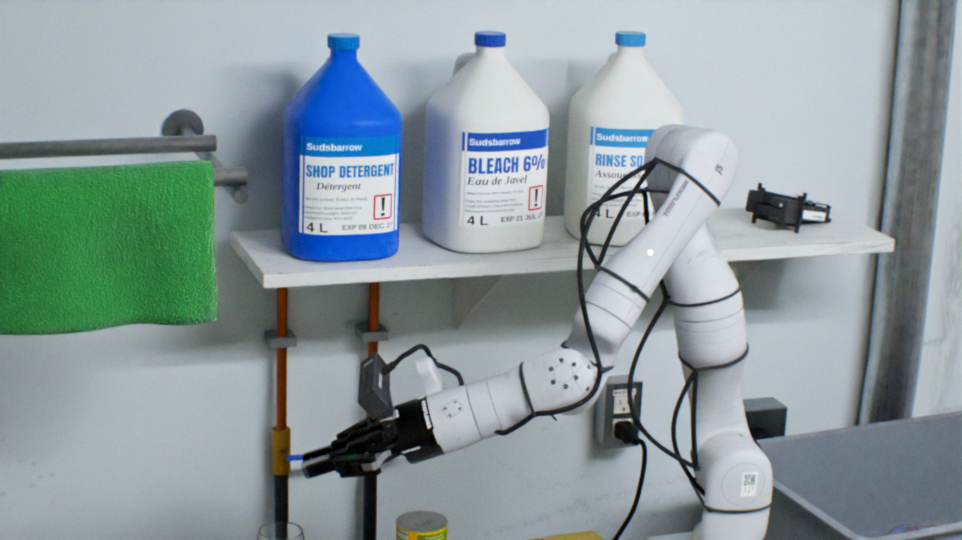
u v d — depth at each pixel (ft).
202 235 6.499
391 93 8.093
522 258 7.581
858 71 8.905
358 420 8.488
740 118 8.745
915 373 9.175
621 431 8.723
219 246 8.014
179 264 6.493
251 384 8.251
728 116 8.719
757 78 8.716
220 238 8.005
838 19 8.783
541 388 6.567
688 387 7.075
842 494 8.651
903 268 8.972
